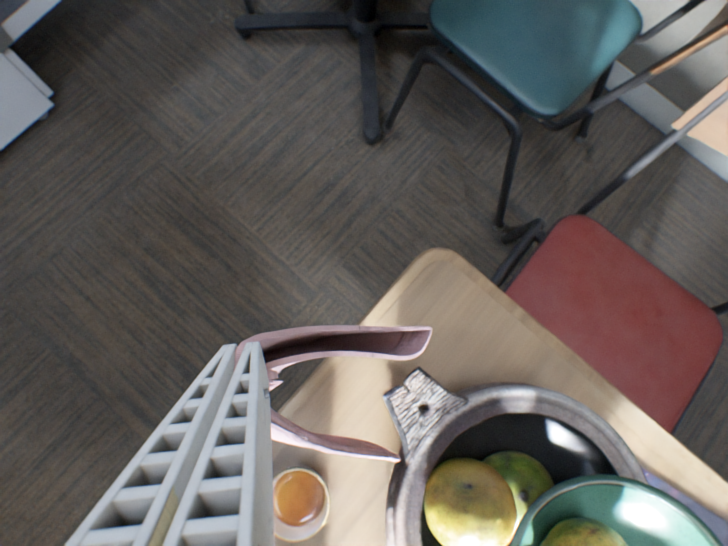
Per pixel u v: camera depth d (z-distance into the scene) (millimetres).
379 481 483
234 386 113
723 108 654
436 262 543
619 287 850
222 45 1440
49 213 1275
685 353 836
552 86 950
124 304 1234
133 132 1350
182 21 1448
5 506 1104
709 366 852
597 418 414
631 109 1505
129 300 1238
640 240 1399
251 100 1404
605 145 1466
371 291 1296
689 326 850
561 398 415
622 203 1423
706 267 1395
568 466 472
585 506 389
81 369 1188
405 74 1468
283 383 1220
